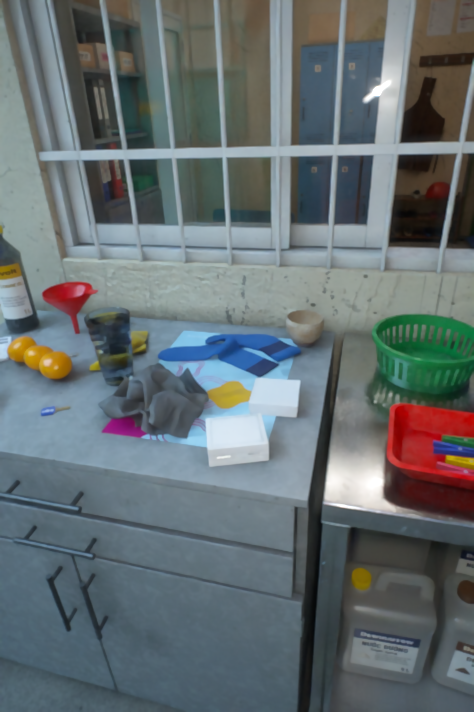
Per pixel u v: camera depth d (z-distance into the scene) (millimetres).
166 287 1202
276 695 944
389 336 1009
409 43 836
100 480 750
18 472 796
